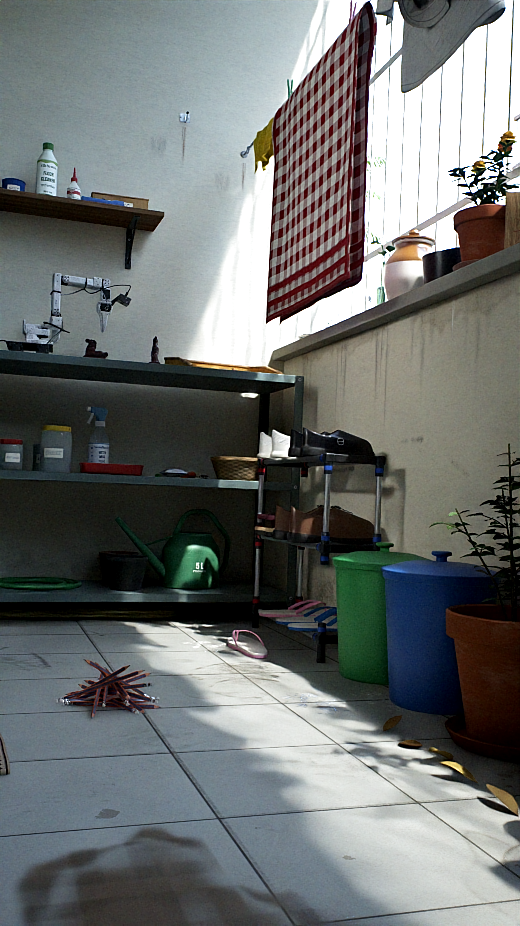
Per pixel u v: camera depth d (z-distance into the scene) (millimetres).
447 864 1074
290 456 2535
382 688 2040
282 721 1707
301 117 2753
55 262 3196
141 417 3283
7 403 3133
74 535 3197
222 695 1903
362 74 2407
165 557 3047
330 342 2987
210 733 1602
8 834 1110
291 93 2923
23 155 3169
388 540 2518
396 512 2479
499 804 1294
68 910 919
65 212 3123
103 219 3185
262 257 3446
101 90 3262
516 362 1962
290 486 3020
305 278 2654
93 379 3161
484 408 2075
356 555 2134
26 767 1371
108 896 952
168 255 3328
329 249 2476
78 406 3211
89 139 3244
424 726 1716
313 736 1611
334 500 2910
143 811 1205
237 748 1516
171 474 2927
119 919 903
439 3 1978
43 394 3173
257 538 2865
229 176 3410
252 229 3435
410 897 981
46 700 1798
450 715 1813
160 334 3312
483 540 2051
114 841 1100
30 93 3181
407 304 2371
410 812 1245
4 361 2789
